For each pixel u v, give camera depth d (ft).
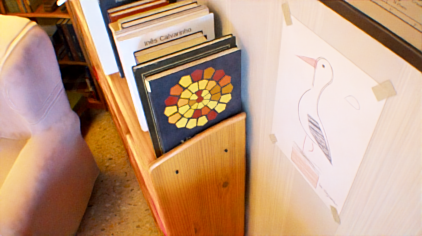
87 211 6.445
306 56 1.789
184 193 2.915
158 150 2.639
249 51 2.364
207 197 3.124
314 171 2.135
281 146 2.429
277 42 1.999
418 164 1.357
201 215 3.274
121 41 2.311
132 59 2.432
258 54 2.261
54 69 5.225
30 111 4.812
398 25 1.178
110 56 3.370
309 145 2.078
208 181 2.971
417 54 1.128
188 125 2.518
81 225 6.253
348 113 1.646
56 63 5.276
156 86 2.161
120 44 2.319
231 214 3.541
